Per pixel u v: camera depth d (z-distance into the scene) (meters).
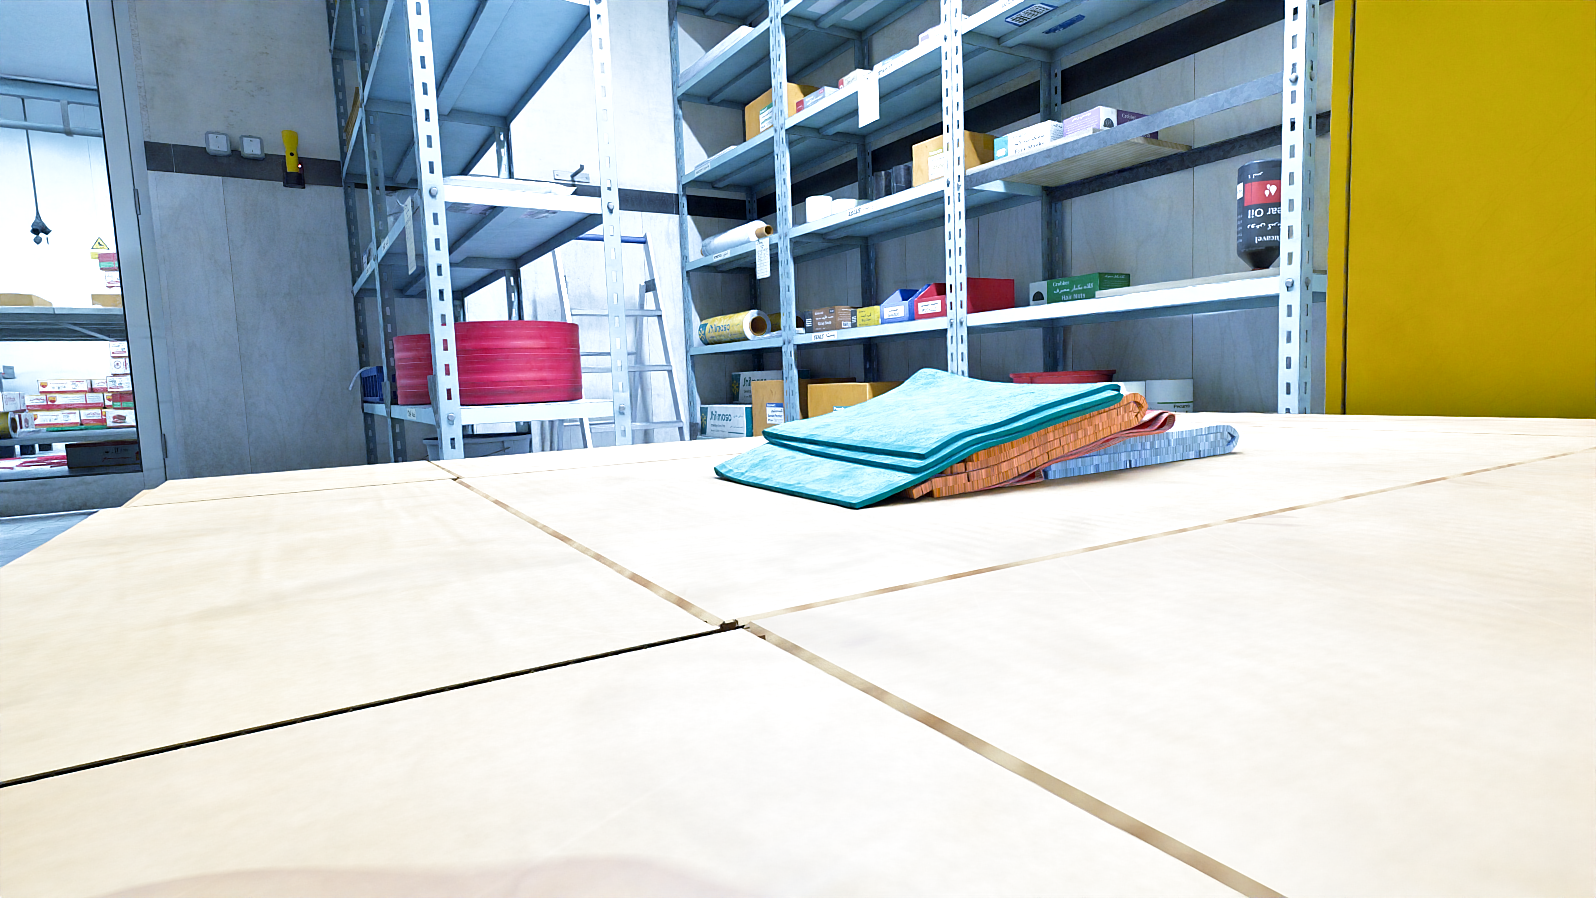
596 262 3.786
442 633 0.181
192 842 0.100
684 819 0.100
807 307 3.841
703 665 0.154
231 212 3.062
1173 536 0.254
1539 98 0.684
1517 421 0.619
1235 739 0.117
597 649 0.166
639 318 3.576
